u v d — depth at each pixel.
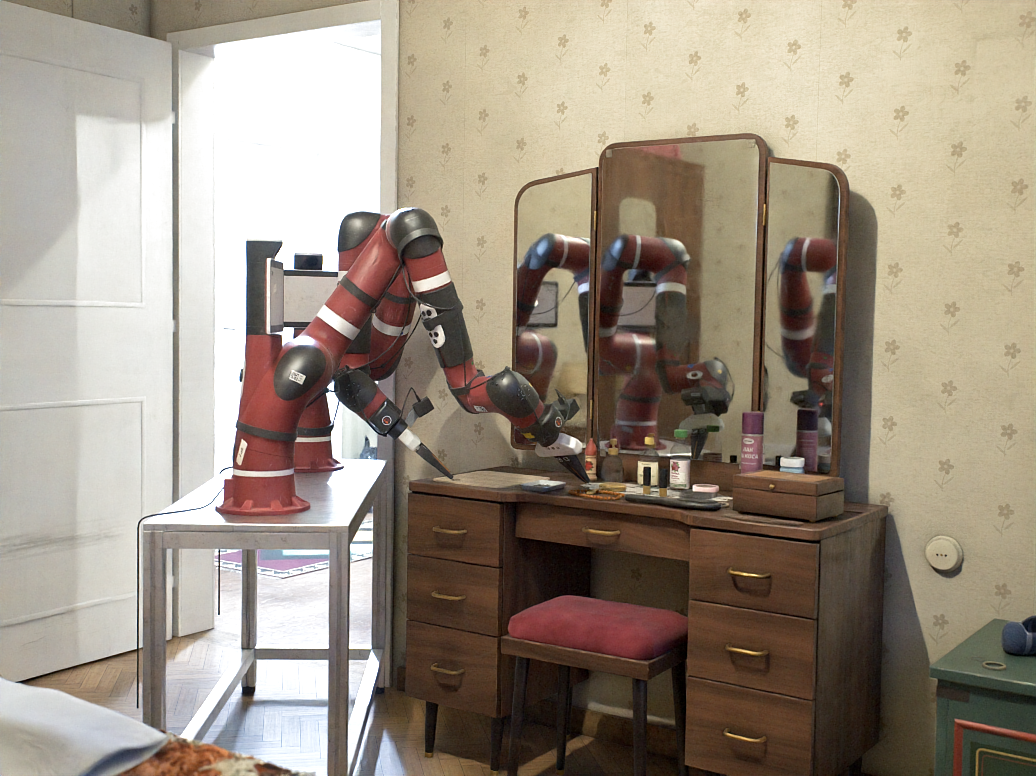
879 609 2.918
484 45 3.551
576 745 3.356
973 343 2.819
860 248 2.957
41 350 3.832
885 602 2.957
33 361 3.810
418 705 3.670
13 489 3.773
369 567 5.603
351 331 2.973
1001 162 2.770
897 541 2.935
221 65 6.253
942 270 2.852
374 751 3.286
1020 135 2.746
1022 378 2.763
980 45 2.786
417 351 3.735
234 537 2.625
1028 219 2.743
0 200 3.692
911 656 2.928
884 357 2.935
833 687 2.691
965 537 2.847
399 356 3.515
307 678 3.919
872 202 2.936
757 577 2.618
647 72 3.259
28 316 3.788
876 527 2.874
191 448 4.386
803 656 2.602
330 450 3.533
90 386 3.989
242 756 1.815
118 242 4.055
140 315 4.143
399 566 3.809
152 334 4.189
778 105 3.059
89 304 3.966
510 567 3.078
